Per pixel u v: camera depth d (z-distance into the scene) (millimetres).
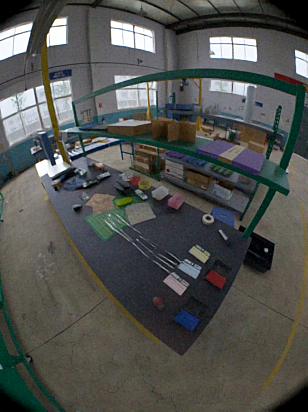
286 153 386
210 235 812
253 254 1336
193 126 562
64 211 1040
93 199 1132
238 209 1936
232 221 1395
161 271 665
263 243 1409
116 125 782
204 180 2215
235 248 724
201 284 595
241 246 728
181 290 581
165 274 652
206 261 686
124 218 953
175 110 1830
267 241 1415
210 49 5092
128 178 1365
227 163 427
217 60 5439
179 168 2459
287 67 2549
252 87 954
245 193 2483
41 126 4382
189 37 5017
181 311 497
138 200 1093
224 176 1875
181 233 840
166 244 787
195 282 607
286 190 317
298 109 245
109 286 608
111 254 748
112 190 1221
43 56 723
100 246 789
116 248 778
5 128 3110
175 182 2587
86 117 5689
